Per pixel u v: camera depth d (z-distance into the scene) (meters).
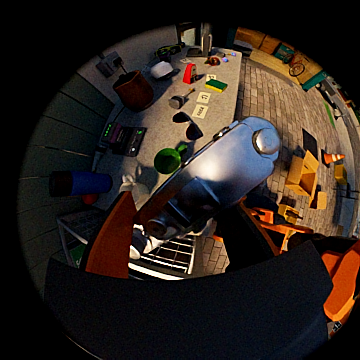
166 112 0.324
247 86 0.926
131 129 0.304
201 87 0.303
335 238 0.184
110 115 0.305
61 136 0.117
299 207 1.220
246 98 0.974
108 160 0.345
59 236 0.194
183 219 0.054
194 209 0.053
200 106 0.320
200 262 0.269
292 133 1.051
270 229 0.518
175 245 0.701
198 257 0.291
